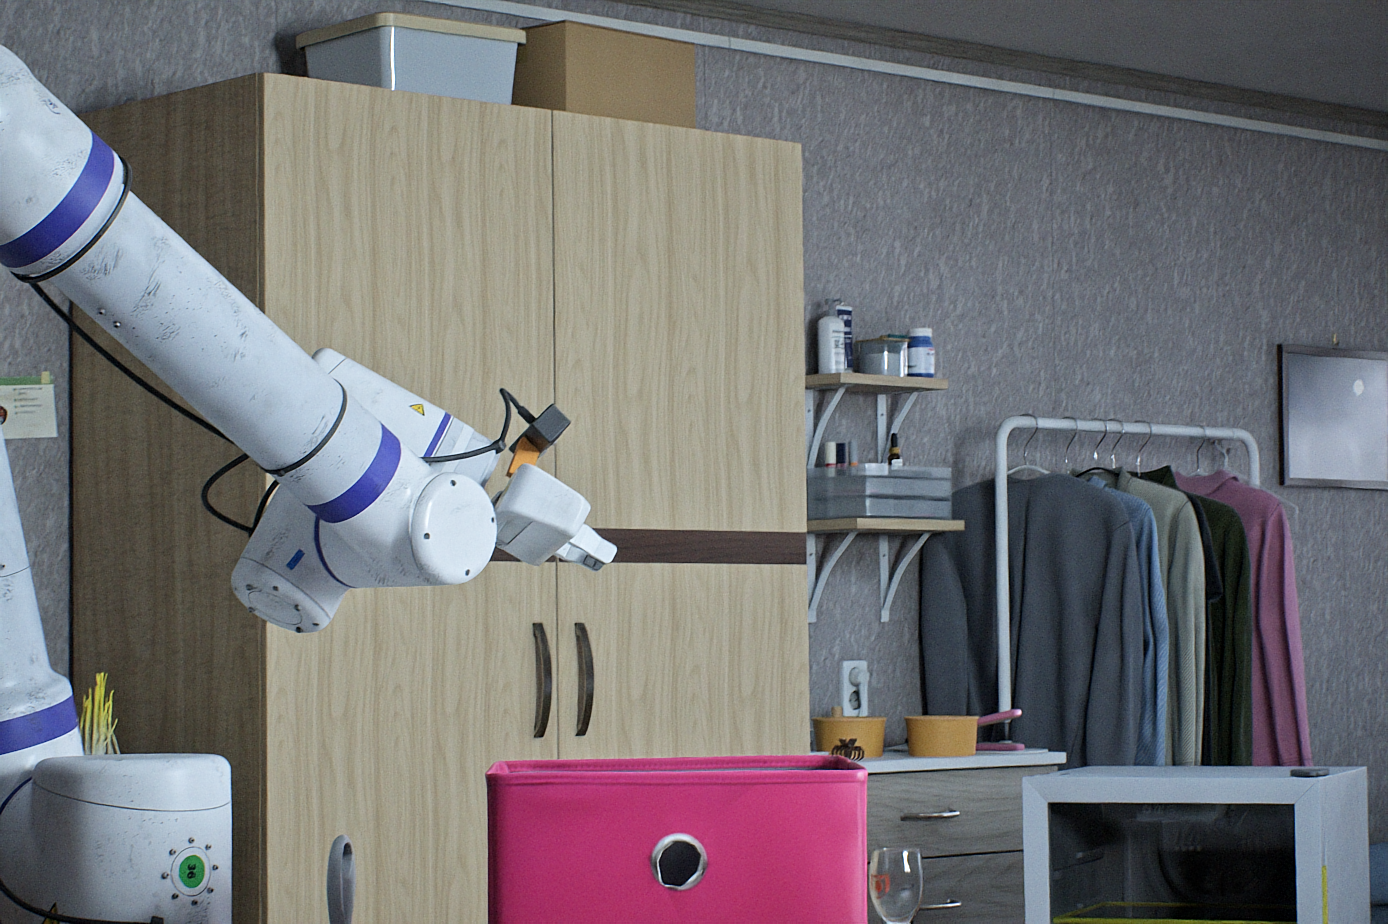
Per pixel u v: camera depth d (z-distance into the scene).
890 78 7.051
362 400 3.019
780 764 2.588
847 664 6.858
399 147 5.399
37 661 2.715
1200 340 7.720
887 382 6.781
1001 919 6.482
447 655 5.413
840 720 6.439
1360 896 5.449
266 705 5.168
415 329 5.402
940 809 6.380
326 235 5.290
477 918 5.428
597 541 3.063
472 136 5.505
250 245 5.236
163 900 2.562
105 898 2.554
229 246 5.279
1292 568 7.098
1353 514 8.089
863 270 6.966
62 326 5.631
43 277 2.619
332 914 2.698
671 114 6.109
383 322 5.359
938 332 7.113
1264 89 7.853
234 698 5.231
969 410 7.167
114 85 5.726
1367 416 8.129
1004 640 6.831
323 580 2.947
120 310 2.662
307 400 2.765
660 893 2.312
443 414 3.054
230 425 2.757
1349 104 8.090
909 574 7.014
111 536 5.513
